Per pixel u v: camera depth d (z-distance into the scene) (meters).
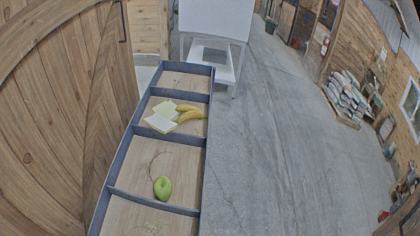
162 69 1.088
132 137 0.725
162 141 0.729
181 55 1.775
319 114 2.117
